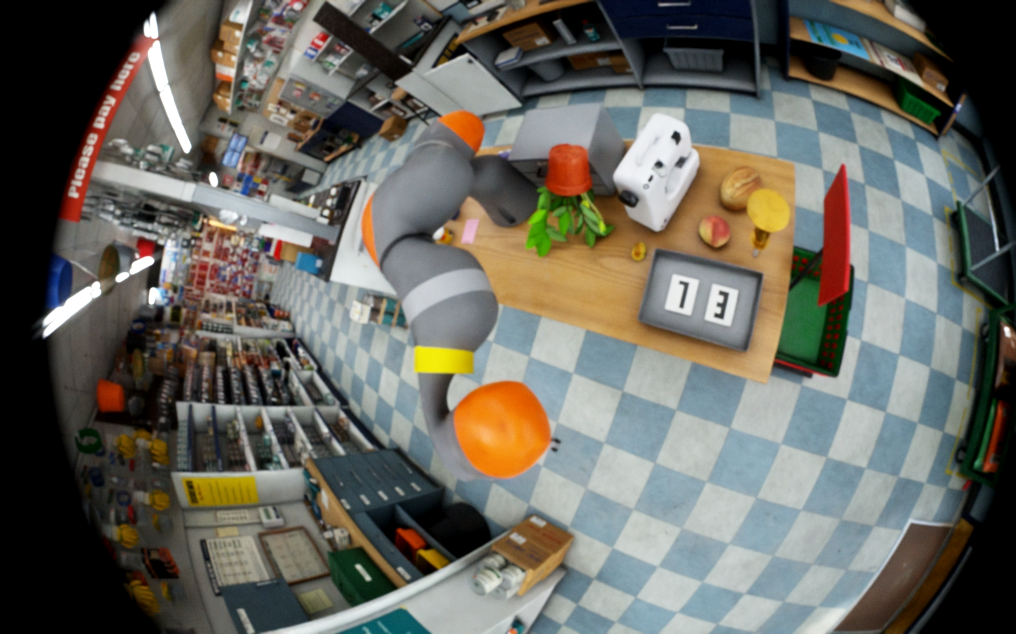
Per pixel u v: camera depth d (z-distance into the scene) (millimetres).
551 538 1517
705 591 1109
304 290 4381
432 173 418
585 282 913
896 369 776
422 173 415
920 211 654
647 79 1584
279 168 4315
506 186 931
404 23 1734
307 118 3585
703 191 751
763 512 1076
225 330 3248
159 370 1527
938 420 517
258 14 964
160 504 556
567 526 1614
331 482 1622
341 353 3234
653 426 1469
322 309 3742
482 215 1166
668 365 1475
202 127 2299
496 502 1890
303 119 3462
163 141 1170
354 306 2208
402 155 3130
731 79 1277
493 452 340
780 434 1120
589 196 784
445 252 417
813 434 1020
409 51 1851
